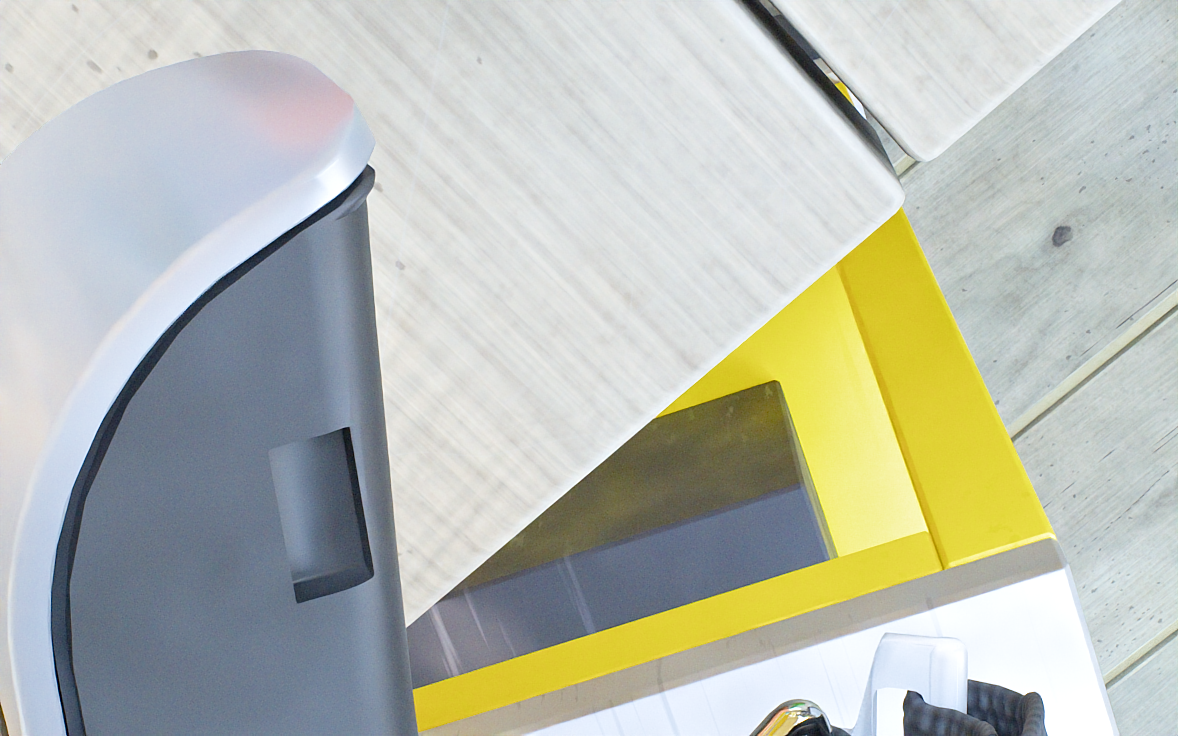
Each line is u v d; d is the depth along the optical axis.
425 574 0.331
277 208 0.132
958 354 0.680
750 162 0.311
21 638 0.135
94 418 0.132
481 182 0.311
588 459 0.326
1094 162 1.090
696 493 0.818
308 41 0.304
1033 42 0.305
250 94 0.145
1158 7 1.065
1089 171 1.092
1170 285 1.112
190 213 0.135
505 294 0.317
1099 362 1.131
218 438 0.136
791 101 0.308
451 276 0.316
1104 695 0.562
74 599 0.136
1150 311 1.117
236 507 0.138
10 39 0.303
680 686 0.559
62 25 0.303
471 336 0.319
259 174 0.135
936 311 0.715
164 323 0.132
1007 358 1.124
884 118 0.309
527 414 0.323
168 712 0.141
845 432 0.899
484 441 0.324
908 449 0.633
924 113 0.308
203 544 0.138
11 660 0.136
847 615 0.560
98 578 0.136
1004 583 0.551
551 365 0.320
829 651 0.556
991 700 0.181
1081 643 0.556
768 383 0.887
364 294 0.138
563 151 0.310
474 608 0.811
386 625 0.146
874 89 0.307
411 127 0.308
